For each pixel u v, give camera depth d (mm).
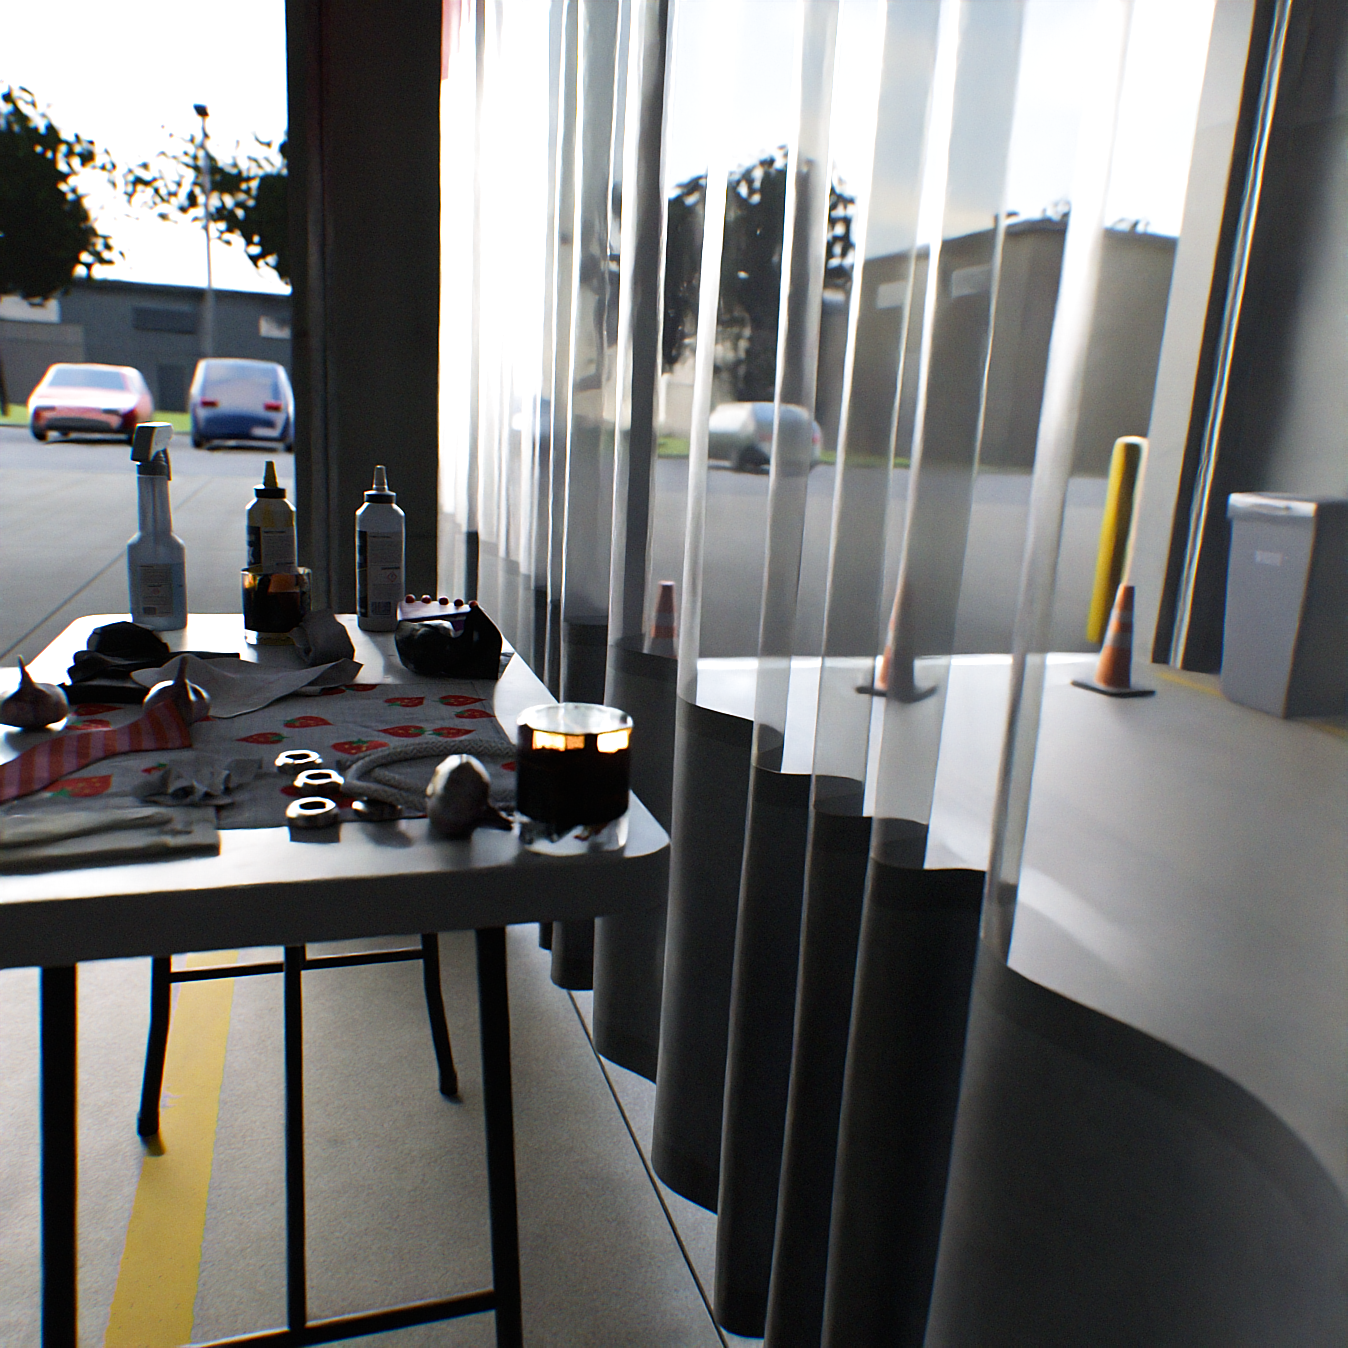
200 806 803
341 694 1154
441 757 965
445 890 736
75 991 811
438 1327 1275
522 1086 1739
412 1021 1905
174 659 1110
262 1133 1593
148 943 684
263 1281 1327
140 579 1389
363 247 3906
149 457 1350
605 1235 1433
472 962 2120
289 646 1370
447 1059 1681
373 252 3919
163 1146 1554
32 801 810
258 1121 1619
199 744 962
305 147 3777
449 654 1234
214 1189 1475
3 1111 1609
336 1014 1913
